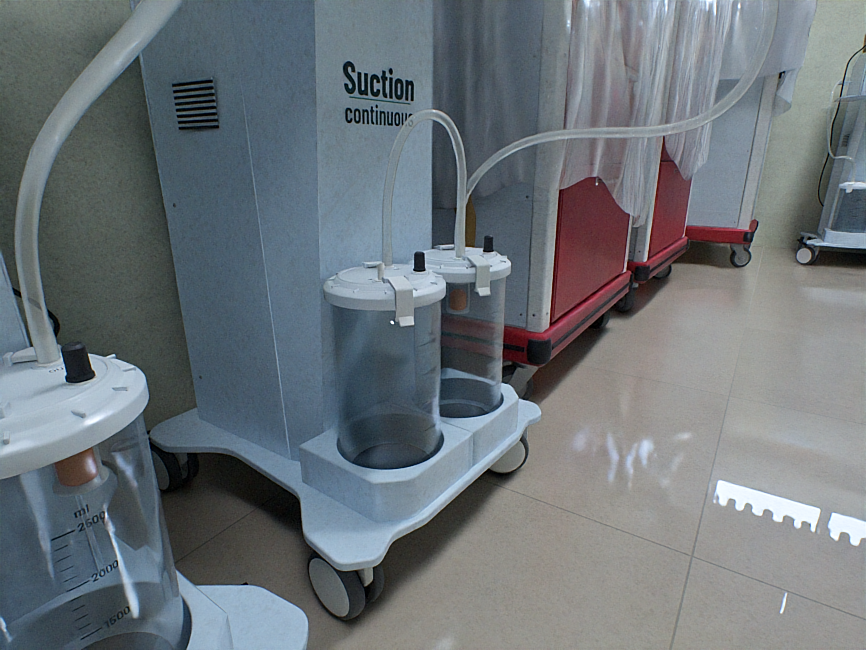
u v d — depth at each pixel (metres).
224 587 0.522
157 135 0.715
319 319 0.655
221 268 0.724
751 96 2.294
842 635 0.596
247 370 0.747
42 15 0.716
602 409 1.132
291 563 0.708
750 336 1.579
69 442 0.284
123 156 0.835
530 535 0.757
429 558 0.715
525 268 1.017
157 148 0.723
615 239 1.395
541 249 0.982
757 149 2.330
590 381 1.273
